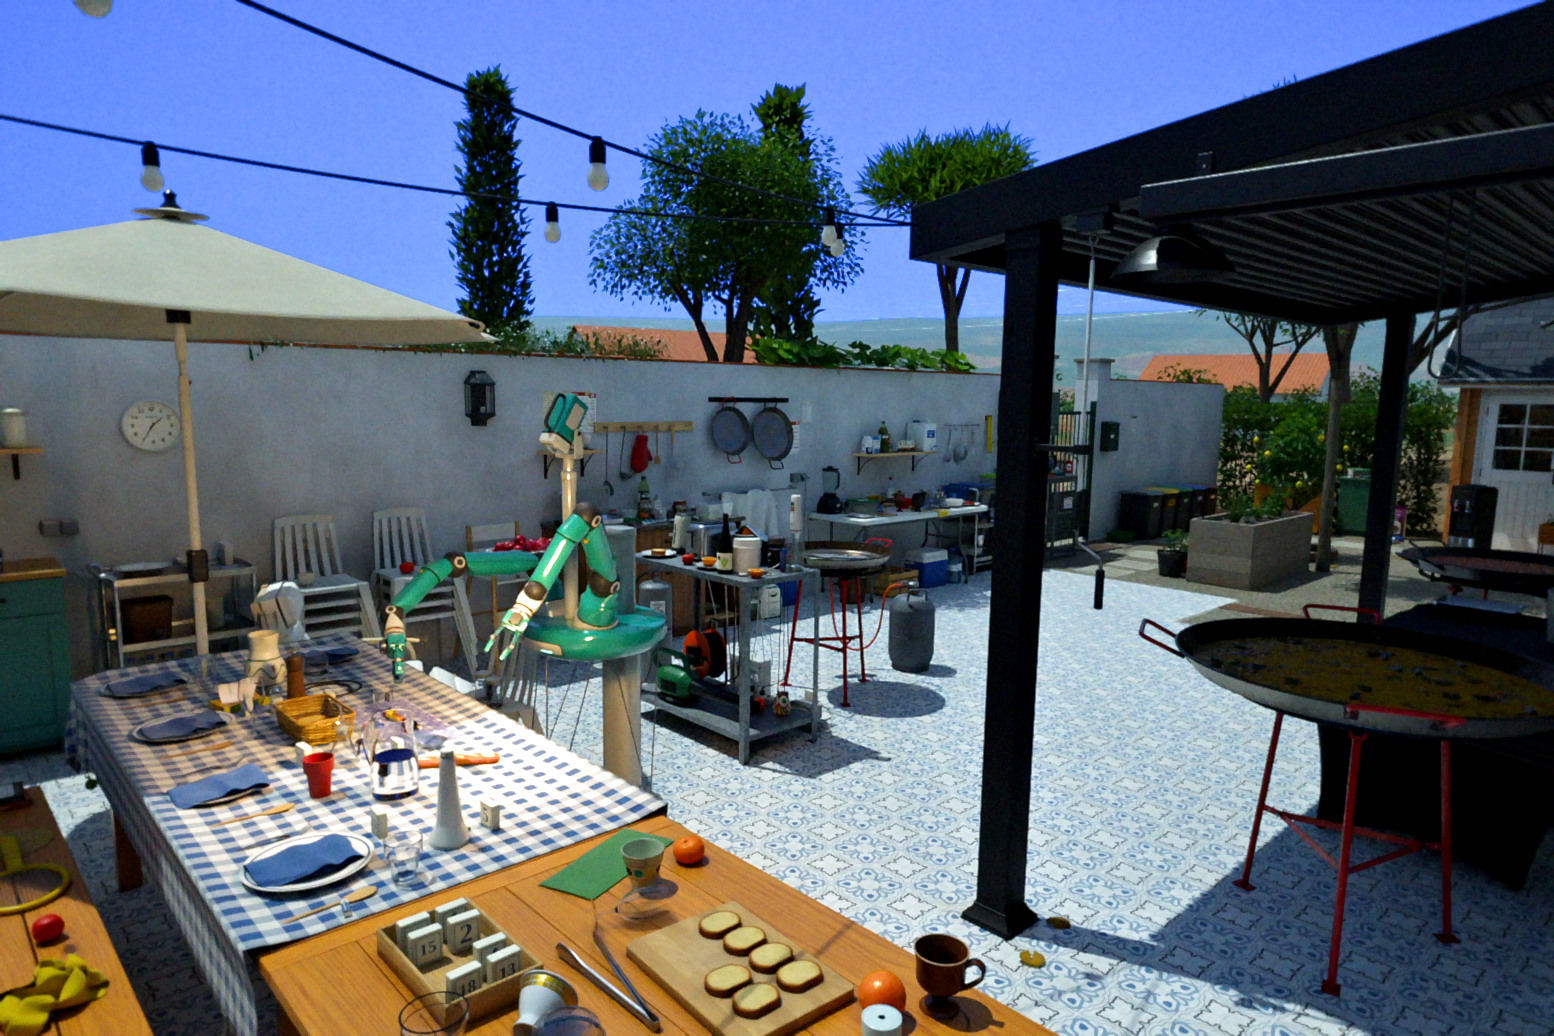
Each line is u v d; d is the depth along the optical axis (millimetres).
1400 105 2175
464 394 6230
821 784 4391
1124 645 6945
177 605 5247
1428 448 12723
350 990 1643
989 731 3172
